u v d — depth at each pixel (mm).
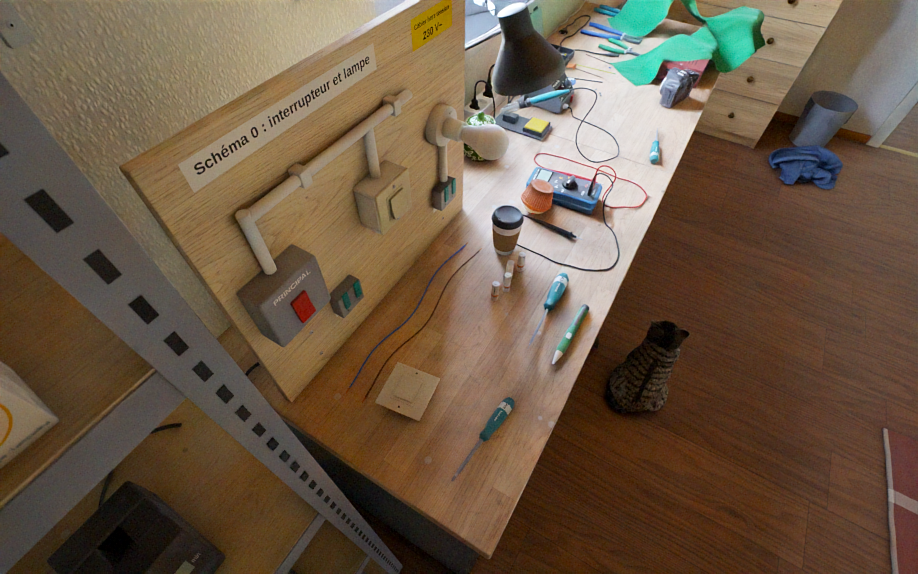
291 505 613
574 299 918
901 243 2219
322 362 811
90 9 502
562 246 1010
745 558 1375
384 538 1410
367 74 602
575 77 1495
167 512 557
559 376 810
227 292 545
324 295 649
